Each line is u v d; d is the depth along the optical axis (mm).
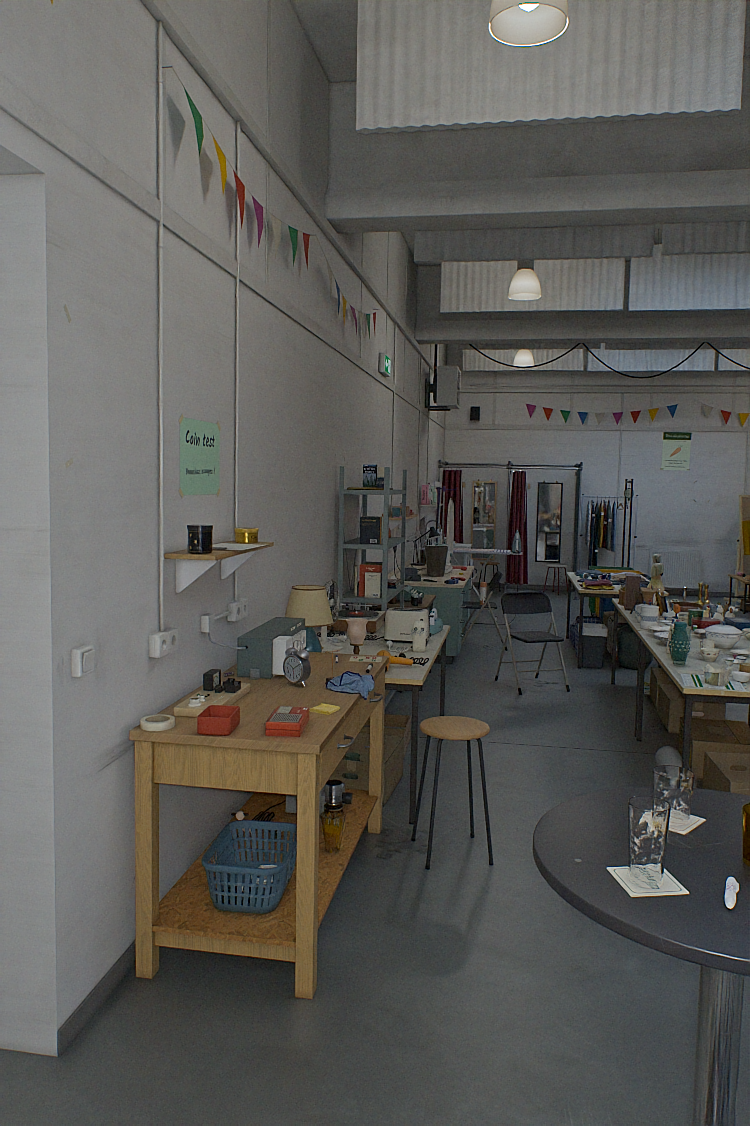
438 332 9553
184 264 3141
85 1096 2283
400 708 6267
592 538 12879
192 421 3266
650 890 1274
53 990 2421
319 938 3095
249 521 3997
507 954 3014
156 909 2838
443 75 4008
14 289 2264
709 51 3817
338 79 5201
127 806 2828
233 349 3698
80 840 2526
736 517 12959
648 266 8097
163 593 3012
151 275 2870
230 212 3603
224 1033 2554
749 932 1162
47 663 2339
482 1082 2367
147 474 2892
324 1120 2214
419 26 4024
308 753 2652
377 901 3376
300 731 2725
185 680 3288
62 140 2275
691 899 1252
